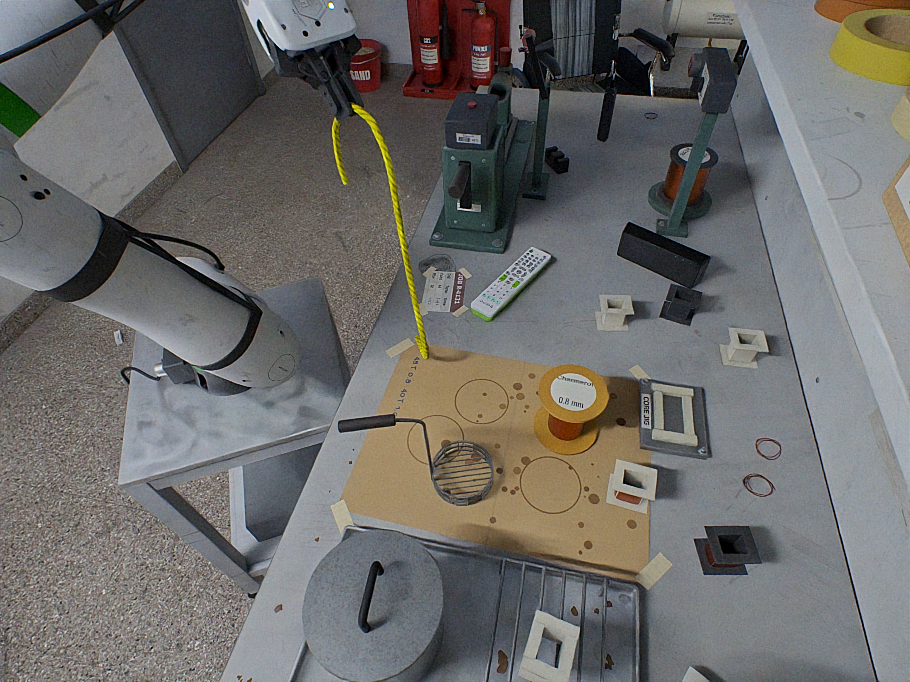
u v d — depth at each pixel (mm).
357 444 749
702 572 623
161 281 604
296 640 587
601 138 1278
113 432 1822
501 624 589
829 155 372
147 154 2664
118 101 2452
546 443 736
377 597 492
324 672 563
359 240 2486
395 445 745
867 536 596
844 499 649
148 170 2685
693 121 1335
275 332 778
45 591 1483
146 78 2593
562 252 1013
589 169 1202
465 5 3229
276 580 630
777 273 941
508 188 1136
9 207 453
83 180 2333
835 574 617
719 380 805
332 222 2585
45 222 481
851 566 617
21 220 463
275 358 784
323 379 1022
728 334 865
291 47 541
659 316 893
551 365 833
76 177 2298
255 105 3448
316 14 557
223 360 714
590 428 750
